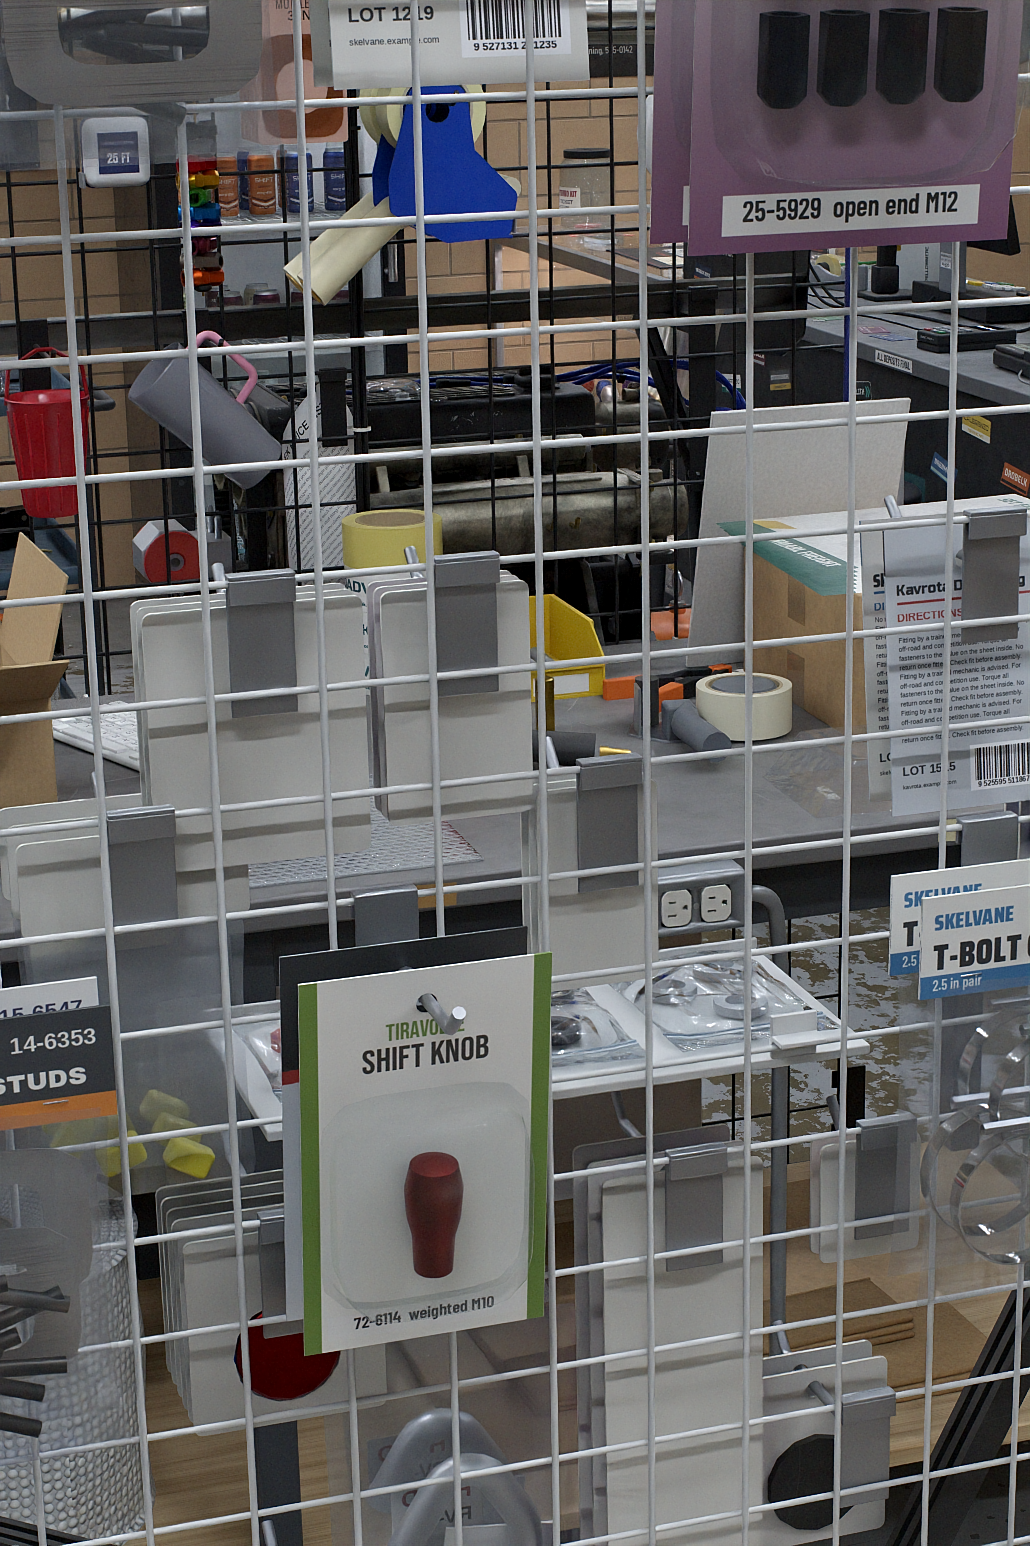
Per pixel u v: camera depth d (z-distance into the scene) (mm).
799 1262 3288
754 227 1215
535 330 1252
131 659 7061
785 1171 2781
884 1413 1466
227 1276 1355
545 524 3460
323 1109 1257
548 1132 1360
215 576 1332
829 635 1340
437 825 1300
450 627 1284
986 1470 1526
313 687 1268
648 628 1306
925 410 5275
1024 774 1415
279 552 3553
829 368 5671
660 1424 1449
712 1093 4393
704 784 2868
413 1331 1317
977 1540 3168
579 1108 3594
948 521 1340
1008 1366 1514
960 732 1401
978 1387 1530
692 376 3402
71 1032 1208
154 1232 3369
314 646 1282
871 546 1401
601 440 1278
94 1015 1209
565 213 1245
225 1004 1291
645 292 1263
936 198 1236
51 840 1279
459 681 1292
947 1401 3068
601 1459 1469
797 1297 3205
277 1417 1360
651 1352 1411
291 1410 1362
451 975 1251
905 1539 1539
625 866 1339
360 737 1301
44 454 3076
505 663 1313
